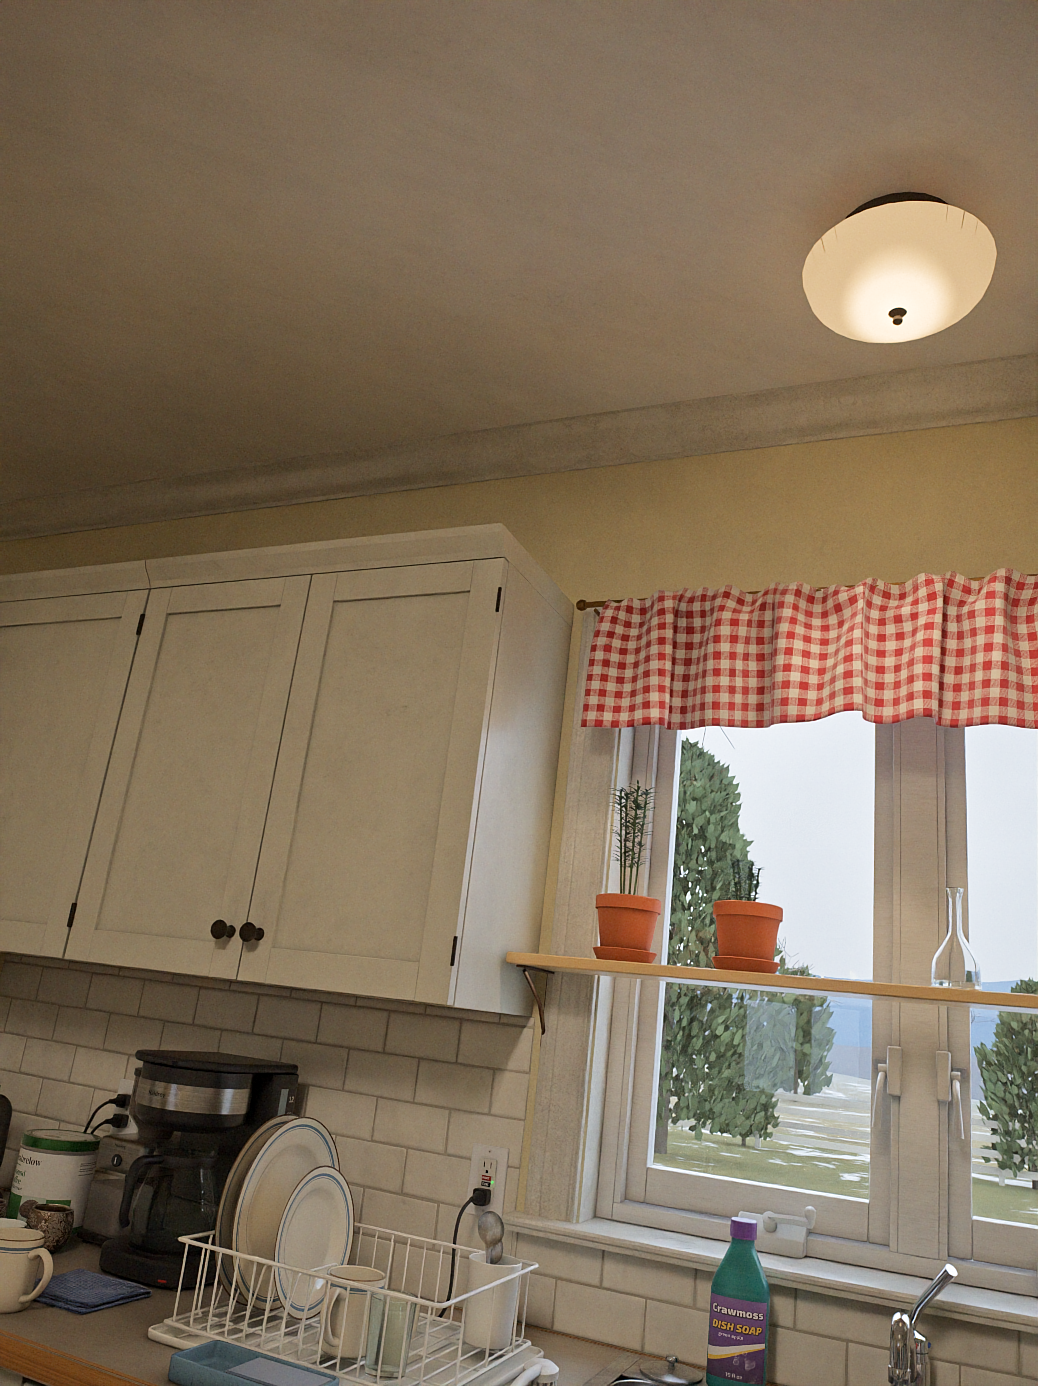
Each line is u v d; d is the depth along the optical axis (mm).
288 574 1959
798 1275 1484
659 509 2066
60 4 1332
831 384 1921
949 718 1665
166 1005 2145
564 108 1411
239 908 1753
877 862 1782
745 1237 1477
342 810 1744
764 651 1819
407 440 2301
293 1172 1583
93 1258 1728
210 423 2323
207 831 1846
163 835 1884
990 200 1475
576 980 1806
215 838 1833
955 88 1308
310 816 1766
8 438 2490
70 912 1897
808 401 1957
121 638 2088
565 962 1666
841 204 1517
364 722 1785
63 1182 1849
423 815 1677
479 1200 1711
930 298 1492
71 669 2130
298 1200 1489
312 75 1403
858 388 1911
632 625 1931
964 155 1406
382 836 1695
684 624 1891
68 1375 1260
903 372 1867
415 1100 1858
